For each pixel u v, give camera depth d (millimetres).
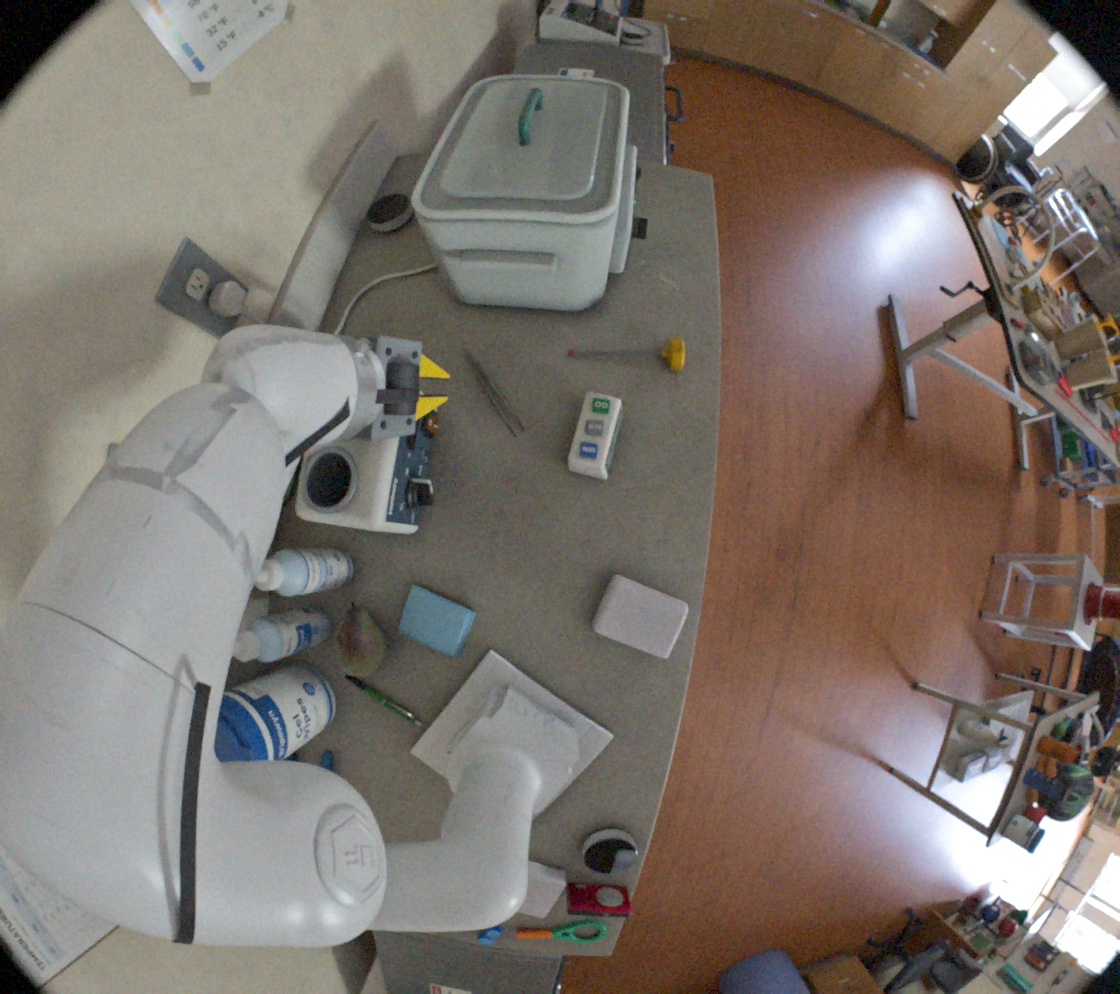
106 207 123
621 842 449
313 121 319
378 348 259
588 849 448
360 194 488
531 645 492
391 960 513
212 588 93
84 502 66
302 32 184
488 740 401
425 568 497
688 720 1364
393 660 491
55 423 153
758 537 1398
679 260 521
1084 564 767
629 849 448
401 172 534
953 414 1430
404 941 518
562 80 348
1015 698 1055
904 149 1560
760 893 1307
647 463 504
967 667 1361
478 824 263
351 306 513
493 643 493
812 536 1398
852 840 1317
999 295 690
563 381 510
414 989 506
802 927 1282
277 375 169
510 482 503
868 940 1247
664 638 460
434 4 354
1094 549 1388
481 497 502
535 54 632
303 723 400
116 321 192
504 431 506
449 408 508
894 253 1480
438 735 474
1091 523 1292
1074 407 673
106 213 126
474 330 514
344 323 516
